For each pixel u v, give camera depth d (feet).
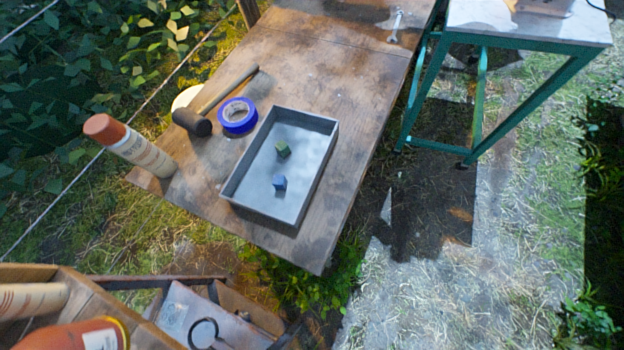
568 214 4.208
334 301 3.488
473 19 2.427
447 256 4.103
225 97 2.335
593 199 4.269
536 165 4.654
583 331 3.259
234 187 1.924
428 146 4.356
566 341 3.278
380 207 4.590
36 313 1.548
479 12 2.465
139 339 1.550
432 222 4.374
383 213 4.534
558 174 4.535
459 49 6.213
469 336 3.595
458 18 2.456
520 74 5.663
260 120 2.251
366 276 4.089
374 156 5.085
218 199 1.933
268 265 4.152
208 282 3.743
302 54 2.598
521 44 2.365
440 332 3.651
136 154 1.719
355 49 2.551
